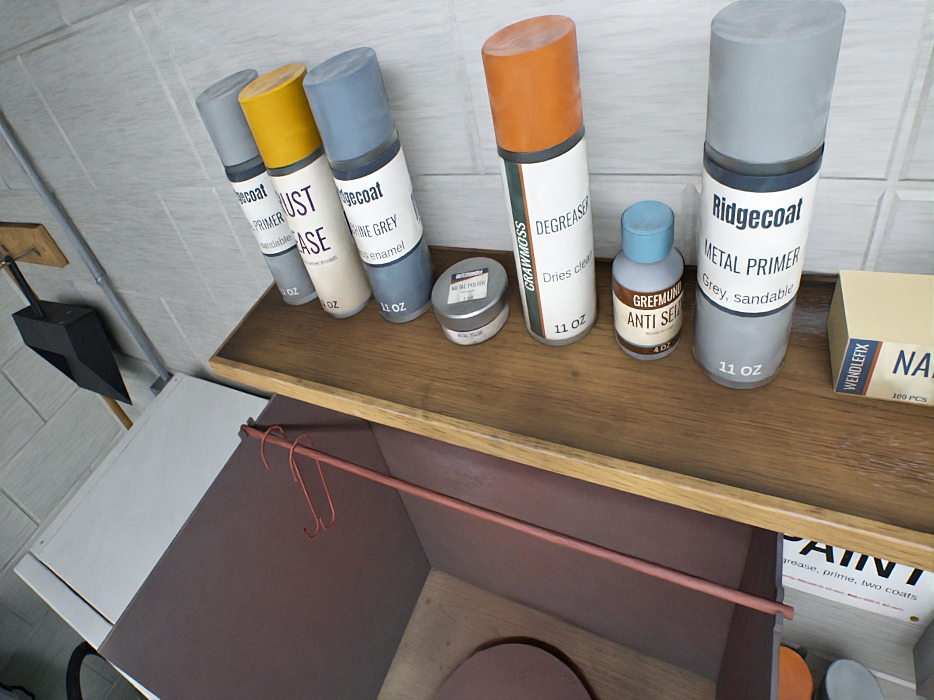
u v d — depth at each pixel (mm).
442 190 543
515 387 418
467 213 546
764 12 260
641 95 397
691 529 623
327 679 808
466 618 1001
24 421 1566
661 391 377
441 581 1064
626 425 367
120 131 753
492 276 468
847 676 612
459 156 509
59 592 816
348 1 464
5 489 1536
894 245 371
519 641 947
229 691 632
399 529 960
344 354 504
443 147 511
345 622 837
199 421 1004
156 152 741
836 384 331
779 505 301
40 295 1407
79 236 1049
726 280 318
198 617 582
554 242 377
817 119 254
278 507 681
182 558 557
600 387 395
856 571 574
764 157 266
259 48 543
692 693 819
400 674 964
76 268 1155
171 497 889
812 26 233
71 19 655
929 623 573
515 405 407
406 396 444
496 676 872
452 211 553
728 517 322
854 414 323
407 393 447
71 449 1700
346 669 852
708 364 365
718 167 288
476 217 543
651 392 379
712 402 359
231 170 496
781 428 332
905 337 298
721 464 328
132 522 875
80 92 743
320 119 406
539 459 380
